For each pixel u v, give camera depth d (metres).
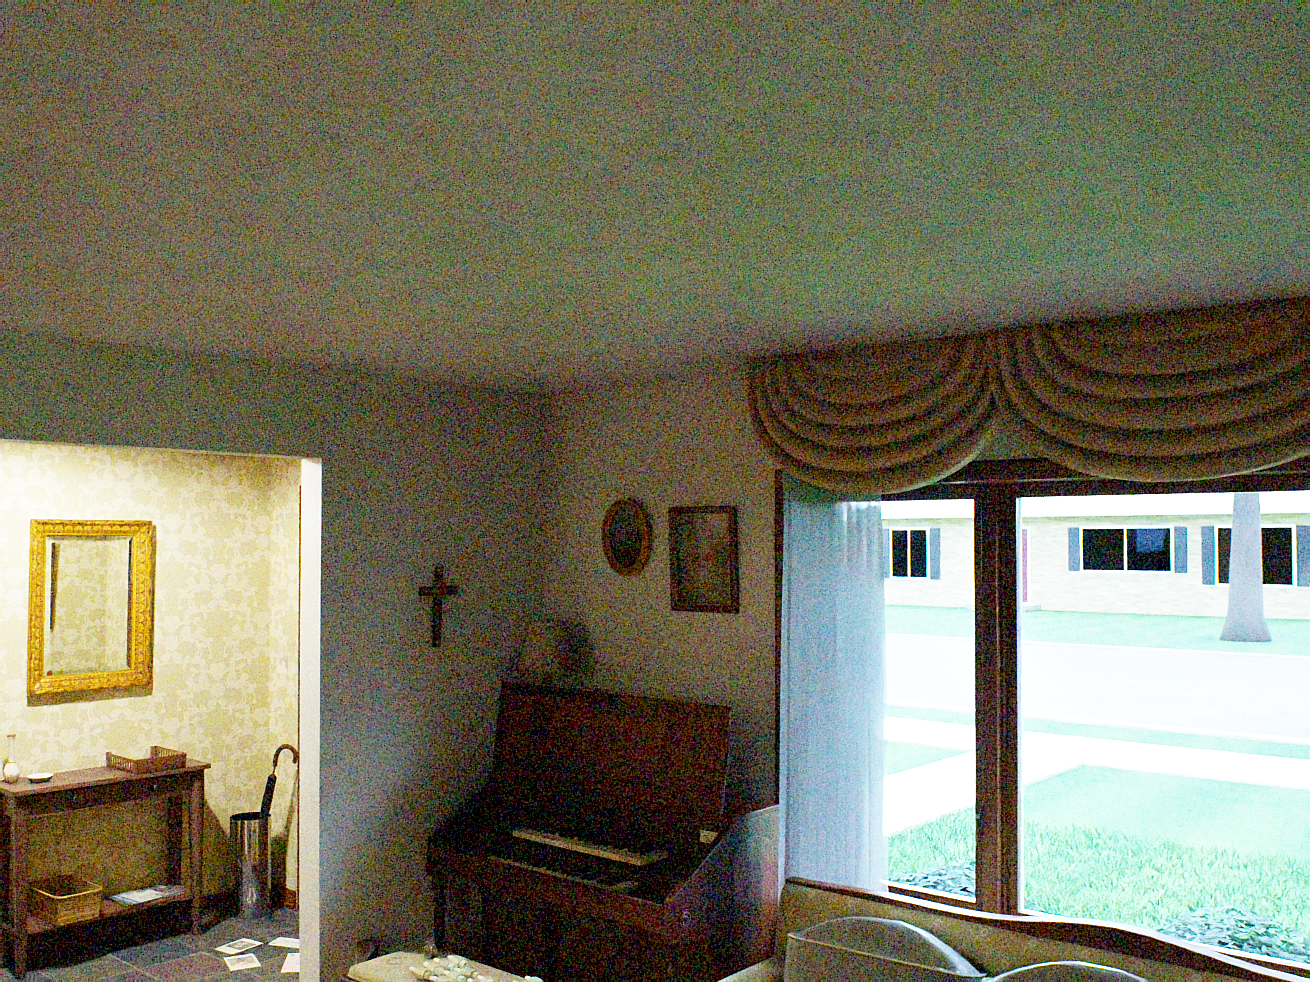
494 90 1.589
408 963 3.891
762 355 3.898
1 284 2.777
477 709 4.663
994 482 3.792
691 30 1.401
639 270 2.665
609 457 4.712
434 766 4.498
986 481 3.726
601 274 2.705
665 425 4.530
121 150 1.822
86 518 5.534
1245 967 2.861
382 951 4.298
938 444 3.488
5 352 3.370
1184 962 2.945
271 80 1.548
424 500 4.492
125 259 2.539
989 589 3.808
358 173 1.950
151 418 3.696
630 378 4.458
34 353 3.431
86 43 1.423
